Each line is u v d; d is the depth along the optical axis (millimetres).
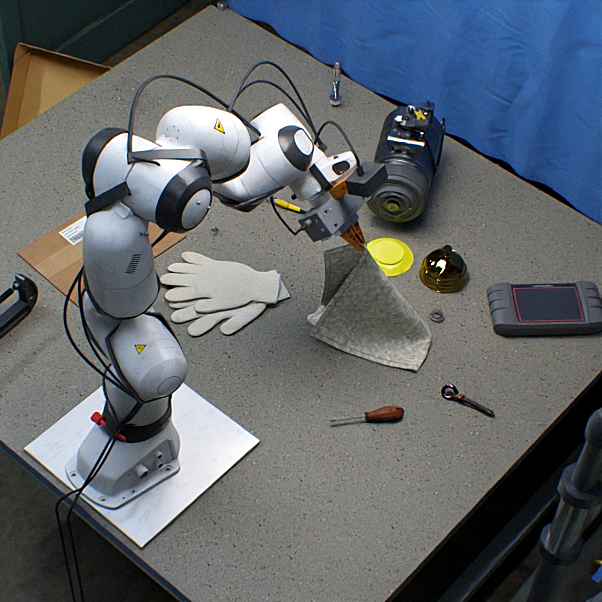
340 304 2631
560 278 2843
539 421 2599
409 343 2701
